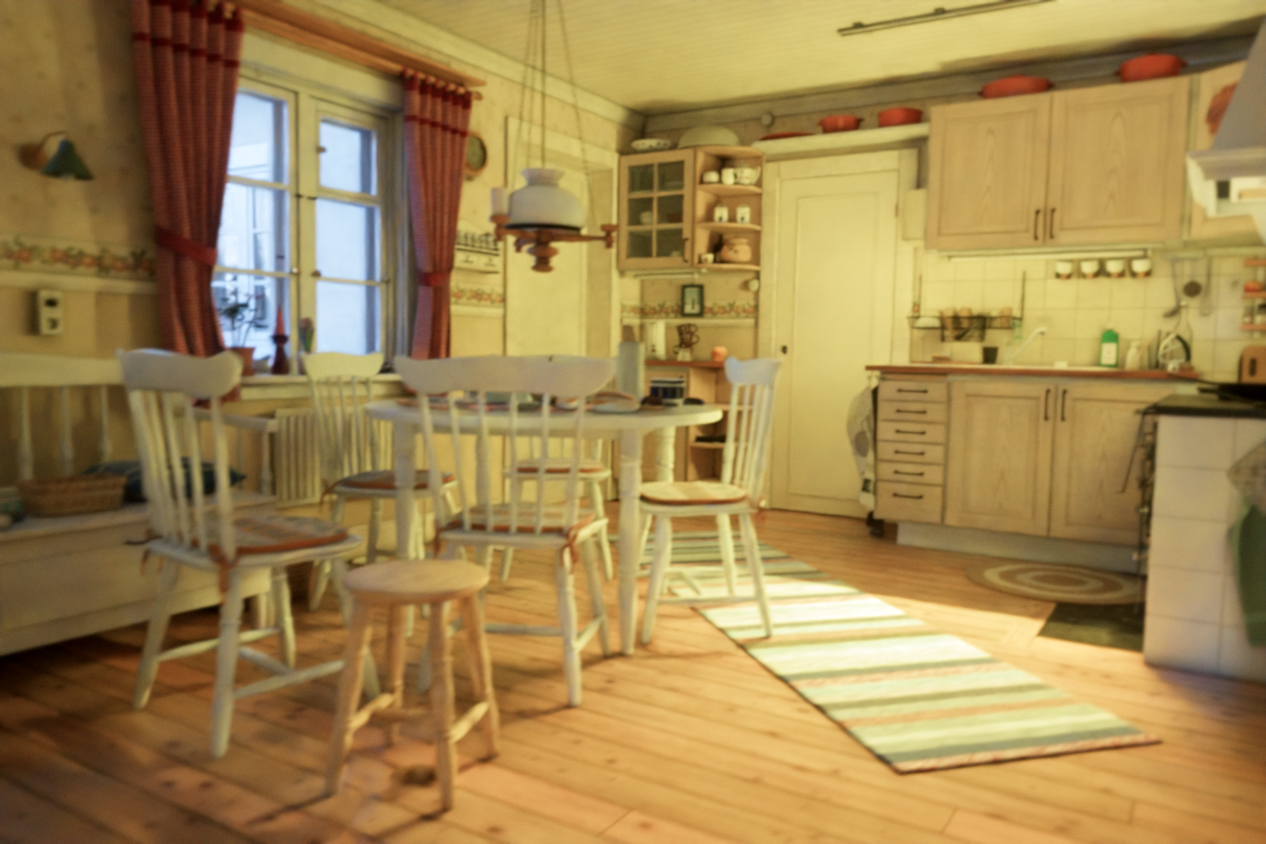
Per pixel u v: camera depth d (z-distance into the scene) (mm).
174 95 3214
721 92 5359
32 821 1838
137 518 2602
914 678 2739
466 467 4789
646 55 4718
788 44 4509
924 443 4587
